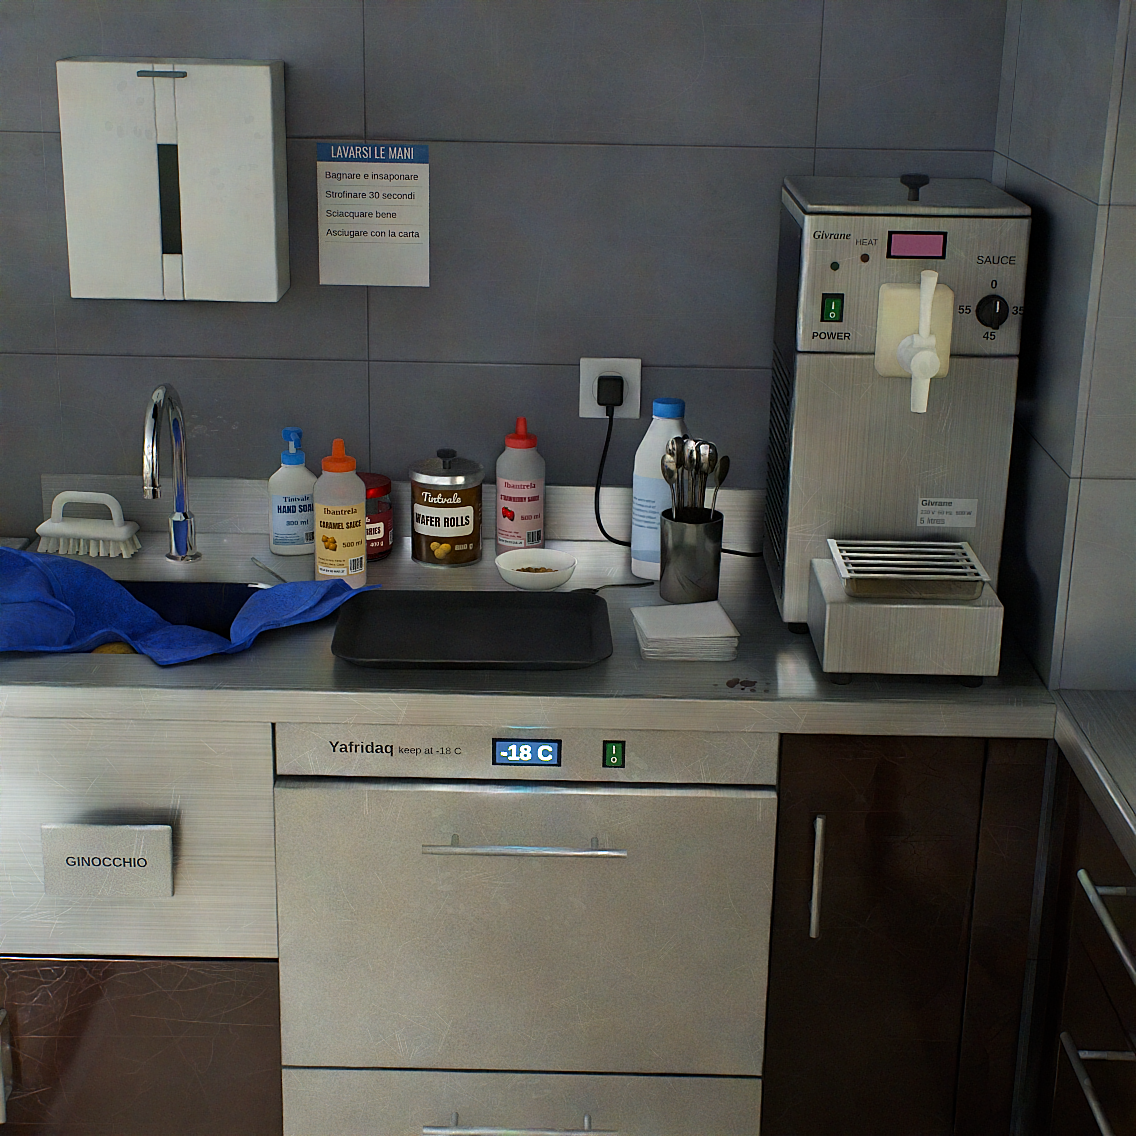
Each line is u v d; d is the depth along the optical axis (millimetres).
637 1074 2334
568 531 2746
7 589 2448
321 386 2701
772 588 2563
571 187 2614
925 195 2304
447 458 2611
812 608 2316
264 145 2484
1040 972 2322
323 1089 2341
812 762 2228
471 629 2379
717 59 2561
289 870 2252
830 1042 2340
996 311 2222
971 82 2566
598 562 2656
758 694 2202
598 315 2666
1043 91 2326
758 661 2302
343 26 2553
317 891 2260
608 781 2250
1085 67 2135
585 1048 2320
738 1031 2310
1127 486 2164
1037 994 2335
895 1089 2358
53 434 2726
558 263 2645
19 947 2312
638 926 2269
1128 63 2025
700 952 2279
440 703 2190
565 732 2221
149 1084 2367
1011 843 2257
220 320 2674
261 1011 2335
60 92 2467
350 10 2547
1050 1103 2264
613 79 2570
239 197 2504
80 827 2226
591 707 2189
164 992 2329
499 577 2587
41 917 2300
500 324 2671
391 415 2712
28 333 2683
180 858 2274
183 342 2684
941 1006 2323
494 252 2641
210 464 2737
